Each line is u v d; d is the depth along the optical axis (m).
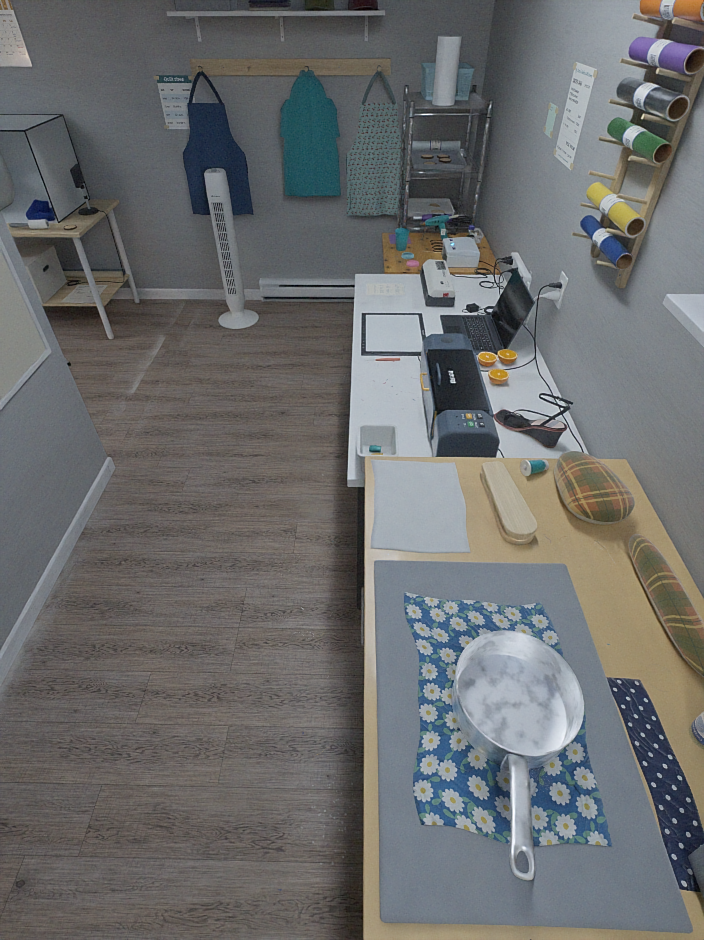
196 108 3.239
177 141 3.420
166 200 3.666
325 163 3.397
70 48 3.109
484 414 1.518
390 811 0.785
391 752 0.845
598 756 0.840
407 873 0.730
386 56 3.097
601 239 1.435
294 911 1.395
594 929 0.695
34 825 1.541
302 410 3.050
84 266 3.327
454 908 0.702
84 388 3.227
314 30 3.024
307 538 2.338
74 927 1.374
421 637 0.992
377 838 0.769
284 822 1.542
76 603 2.096
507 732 0.861
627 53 1.432
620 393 1.441
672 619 0.984
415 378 1.927
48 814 1.561
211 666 1.898
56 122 3.247
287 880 1.443
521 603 1.048
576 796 0.797
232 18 2.997
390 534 1.194
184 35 3.054
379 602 1.051
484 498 1.280
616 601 1.064
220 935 1.361
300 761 1.663
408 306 2.365
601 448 1.550
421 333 2.164
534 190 2.191
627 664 0.965
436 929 0.695
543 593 1.065
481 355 1.977
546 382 1.896
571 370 1.779
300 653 1.933
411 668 0.949
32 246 3.644
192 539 2.337
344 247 3.856
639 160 1.225
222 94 3.242
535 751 0.839
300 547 2.300
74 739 1.716
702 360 1.098
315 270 3.979
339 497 2.526
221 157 3.416
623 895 0.712
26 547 1.997
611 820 0.776
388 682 0.930
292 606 2.080
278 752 1.683
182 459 2.735
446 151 3.193
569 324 1.801
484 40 3.037
